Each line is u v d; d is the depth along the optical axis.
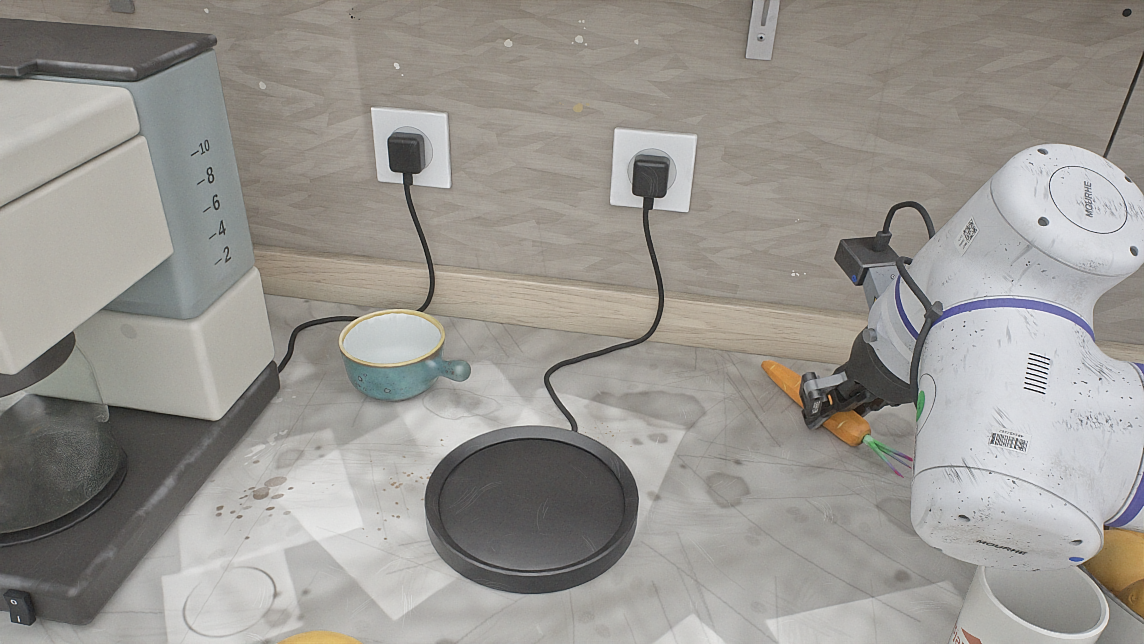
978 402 0.482
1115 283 0.504
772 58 0.786
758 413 0.842
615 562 0.666
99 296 0.563
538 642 0.604
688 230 0.892
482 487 0.717
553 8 0.799
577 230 0.917
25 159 0.488
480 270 0.958
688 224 0.889
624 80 0.822
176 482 0.678
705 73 0.804
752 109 0.814
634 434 0.808
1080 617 0.528
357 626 0.611
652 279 0.931
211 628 0.606
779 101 0.805
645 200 0.853
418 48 0.843
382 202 0.943
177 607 0.621
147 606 0.621
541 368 0.899
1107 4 0.713
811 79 0.789
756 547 0.688
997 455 0.460
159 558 0.660
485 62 0.838
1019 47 0.743
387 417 0.820
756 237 0.882
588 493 0.714
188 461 0.695
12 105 0.528
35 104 0.531
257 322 0.775
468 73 0.847
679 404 0.851
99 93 0.555
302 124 0.911
